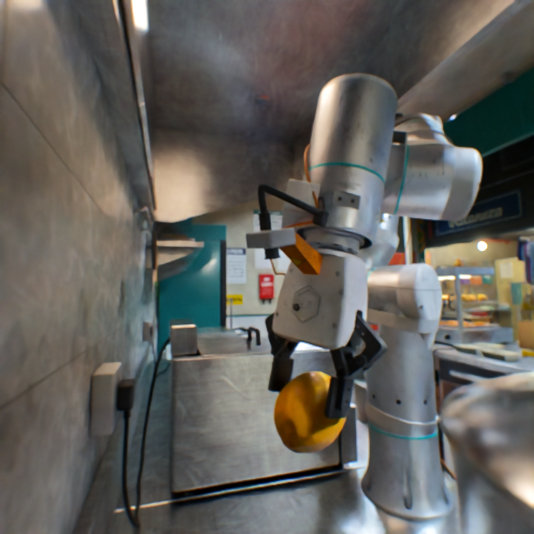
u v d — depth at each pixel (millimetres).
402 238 8493
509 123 2284
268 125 1394
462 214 440
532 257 5429
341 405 323
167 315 2977
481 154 2485
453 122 2737
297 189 357
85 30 388
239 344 780
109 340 601
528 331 2033
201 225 3149
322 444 336
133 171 826
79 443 404
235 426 640
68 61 332
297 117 1334
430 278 605
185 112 1288
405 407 579
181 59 999
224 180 1467
